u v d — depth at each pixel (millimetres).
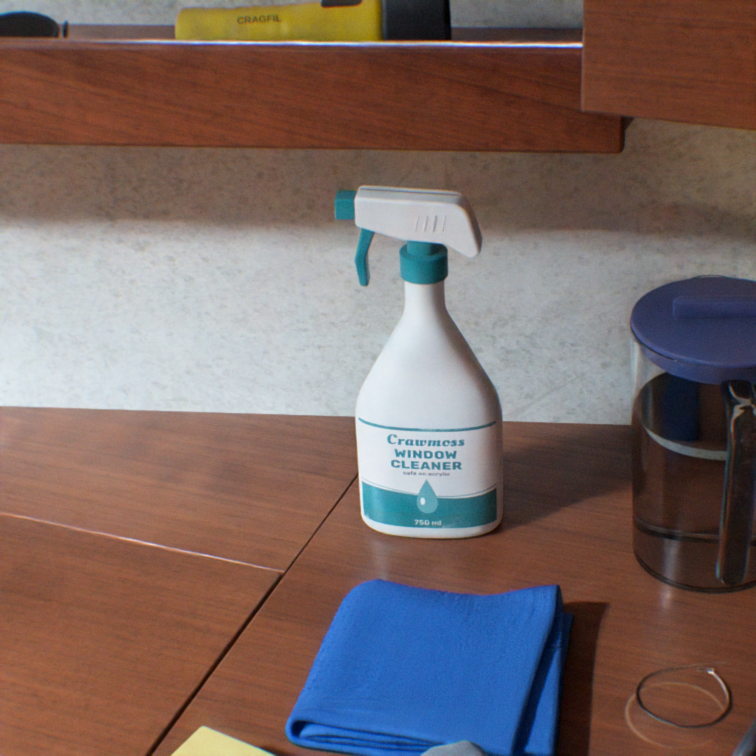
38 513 1259
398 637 1089
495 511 1208
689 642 1107
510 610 1108
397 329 1146
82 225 1335
